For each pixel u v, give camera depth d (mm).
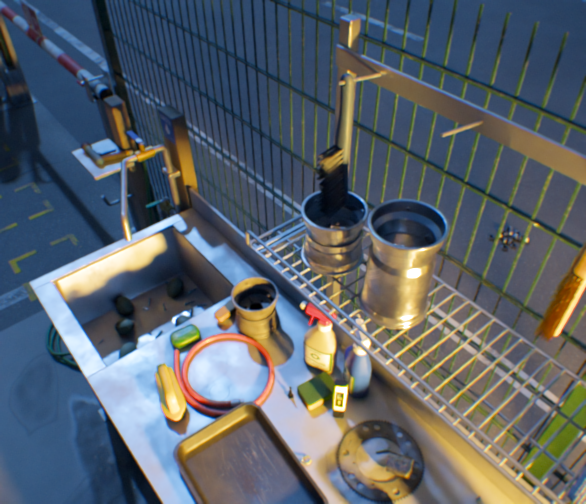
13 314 2707
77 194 3451
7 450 2158
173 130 1756
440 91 836
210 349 1482
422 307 969
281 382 1399
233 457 1248
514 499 1148
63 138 3971
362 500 1173
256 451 1258
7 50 4180
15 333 2613
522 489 757
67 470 2097
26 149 3871
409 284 899
